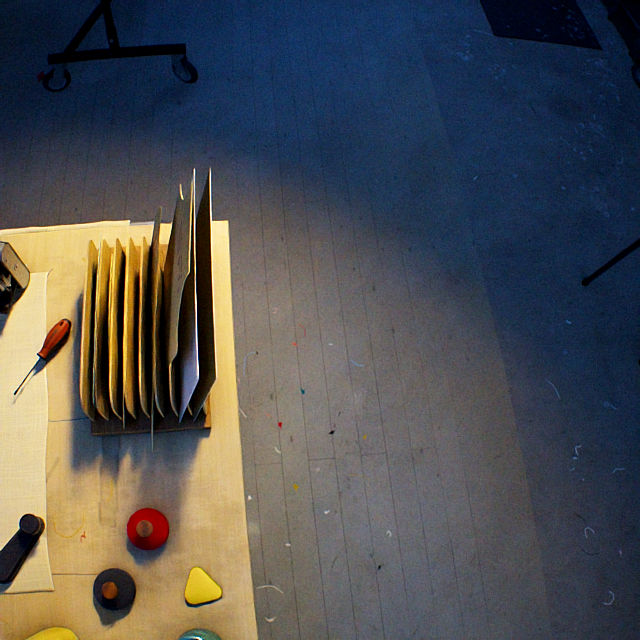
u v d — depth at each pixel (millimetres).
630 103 2601
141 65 2270
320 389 1835
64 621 715
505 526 1738
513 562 1696
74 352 869
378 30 2528
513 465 1819
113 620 728
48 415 826
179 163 2097
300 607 1572
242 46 2377
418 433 1821
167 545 781
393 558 1661
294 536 1650
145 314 853
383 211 2128
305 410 1803
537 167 2324
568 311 2071
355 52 2446
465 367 1930
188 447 839
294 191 2111
